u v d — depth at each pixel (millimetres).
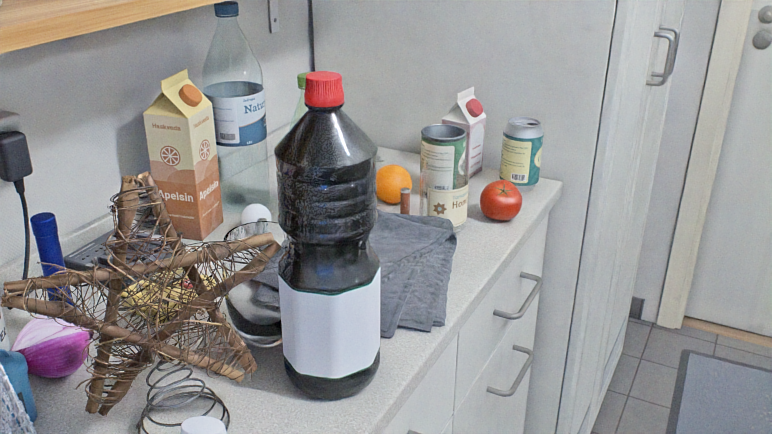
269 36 1320
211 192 1073
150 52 1073
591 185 1280
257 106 1092
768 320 2383
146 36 1060
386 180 1151
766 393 2149
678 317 2438
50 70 929
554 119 1261
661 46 1587
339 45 1402
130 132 1072
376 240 1006
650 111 1655
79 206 1016
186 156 1010
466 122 1236
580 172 1277
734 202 2287
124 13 741
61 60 940
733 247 2343
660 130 1914
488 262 1019
